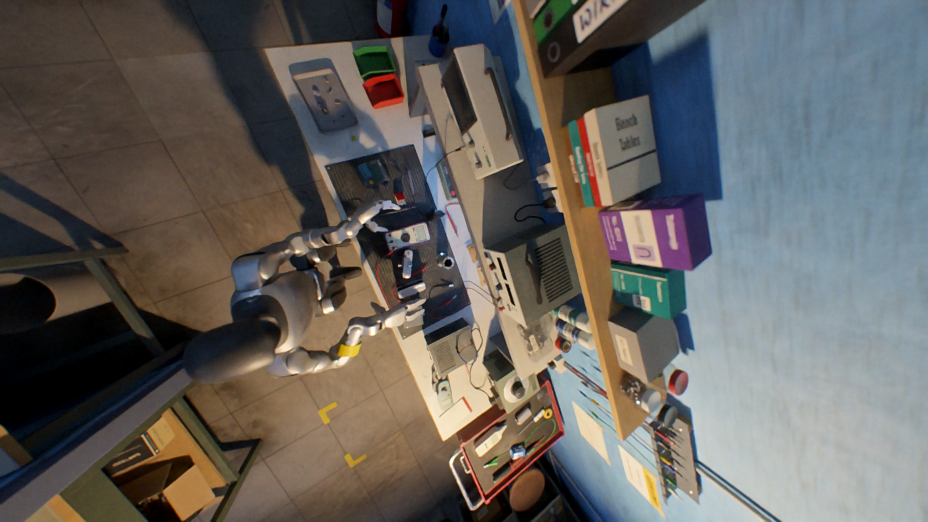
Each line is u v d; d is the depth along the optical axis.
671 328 0.562
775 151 0.359
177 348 1.295
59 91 1.135
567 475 1.829
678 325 0.599
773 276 0.413
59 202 1.162
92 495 0.815
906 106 0.266
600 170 0.431
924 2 0.240
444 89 0.704
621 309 0.592
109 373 1.275
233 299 0.591
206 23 1.307
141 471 1.140
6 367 1.141
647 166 0.465
